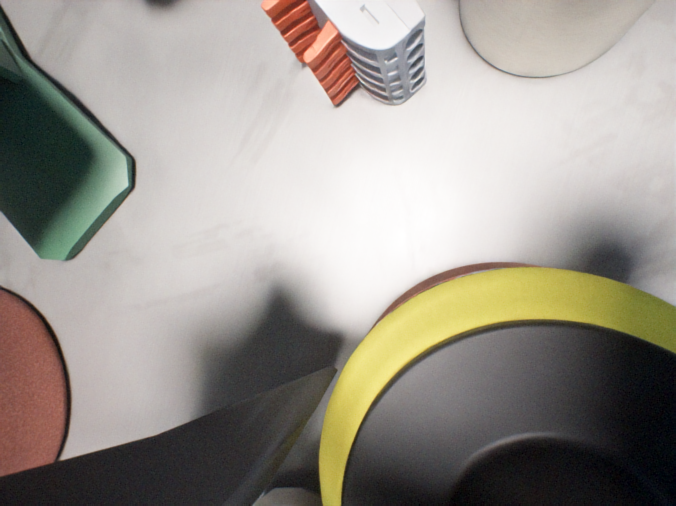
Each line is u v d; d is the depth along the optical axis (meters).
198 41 0.111
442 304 0.062
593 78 0.085
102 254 0.119
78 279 0.121
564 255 0.086
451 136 0.093
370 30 0.069
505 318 0.055
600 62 0.085
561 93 0.087
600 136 0.084
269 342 0.104
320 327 0.100
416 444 0.054
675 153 0.081
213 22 0.110
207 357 0.109
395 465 0.055
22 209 0.116
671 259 0.081
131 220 0.116
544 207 0.087
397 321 0.065
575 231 0.085
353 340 0.098
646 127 0.082
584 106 0.085
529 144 0.088
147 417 0.114
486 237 0.090
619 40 0.084
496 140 0.090
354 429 0.060
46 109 0.111
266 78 0.105
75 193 0.113
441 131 0.093
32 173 0.114
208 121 0.110
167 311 0.112
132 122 0.117
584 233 0.085
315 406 0.056
